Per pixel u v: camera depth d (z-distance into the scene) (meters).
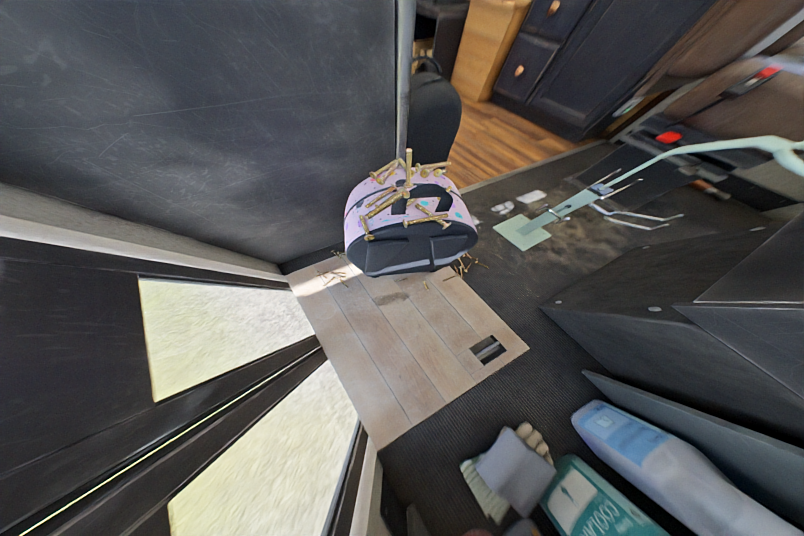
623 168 0.745
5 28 0.128
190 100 0.197
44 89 0.155
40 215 0.203
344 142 0.322
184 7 0.149
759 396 0.284
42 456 0.132
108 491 0.147
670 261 0.510
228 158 0.265
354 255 0.329
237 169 0.285
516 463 0.382
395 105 0.306
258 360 0.348
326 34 0.196
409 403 0.473
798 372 0.232
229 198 0.325
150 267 0.284
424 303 0.598
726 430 0.293
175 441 0.196
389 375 0.501
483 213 0.792
